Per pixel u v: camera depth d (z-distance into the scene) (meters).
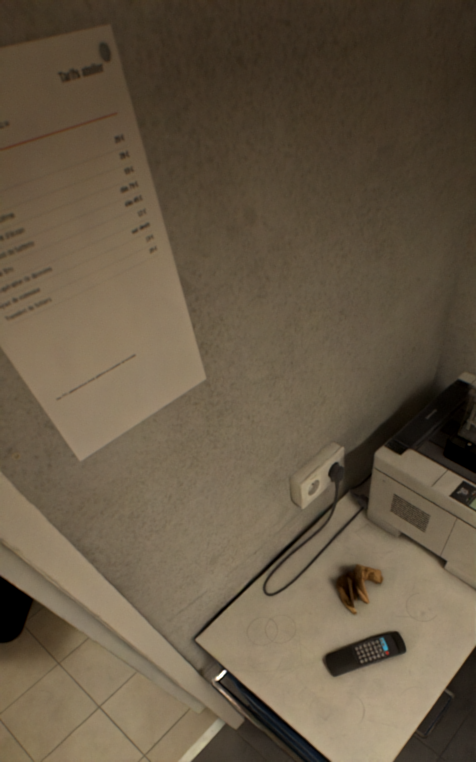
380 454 0.894
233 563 0.937
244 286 0.550
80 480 0.528
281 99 0.452
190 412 0.600
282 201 0.522
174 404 0.571
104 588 0.655
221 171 0.447
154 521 0.670
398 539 1.063
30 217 0.349
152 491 0.630
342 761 0.821
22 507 0.479
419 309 0.926
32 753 1.660
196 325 0.528
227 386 0.626
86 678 1.799
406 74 0.555
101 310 0.431
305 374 0.751
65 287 0.396
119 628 0.740
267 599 0.991
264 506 0.900
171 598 0.829
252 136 0.451
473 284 0.969
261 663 0.918
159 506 0.660
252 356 0.630
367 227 0.660
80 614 0.866
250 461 0.772
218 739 1.669
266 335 0.627
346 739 0.840
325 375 0.799
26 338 0.396
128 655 1.082
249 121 0.440
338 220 0.607
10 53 0.294
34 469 0.475
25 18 0.291
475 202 0.854
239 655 0.928
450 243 0.870
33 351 0.406
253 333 0.606
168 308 0.485
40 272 0.375
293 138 0.487
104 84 0.339
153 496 0.638
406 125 0.603
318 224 0.584
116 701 1.749
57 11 0.300
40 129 0.325
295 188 0.525
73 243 0.381
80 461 0.513
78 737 1.685
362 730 0.847
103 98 0.343
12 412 0.425
